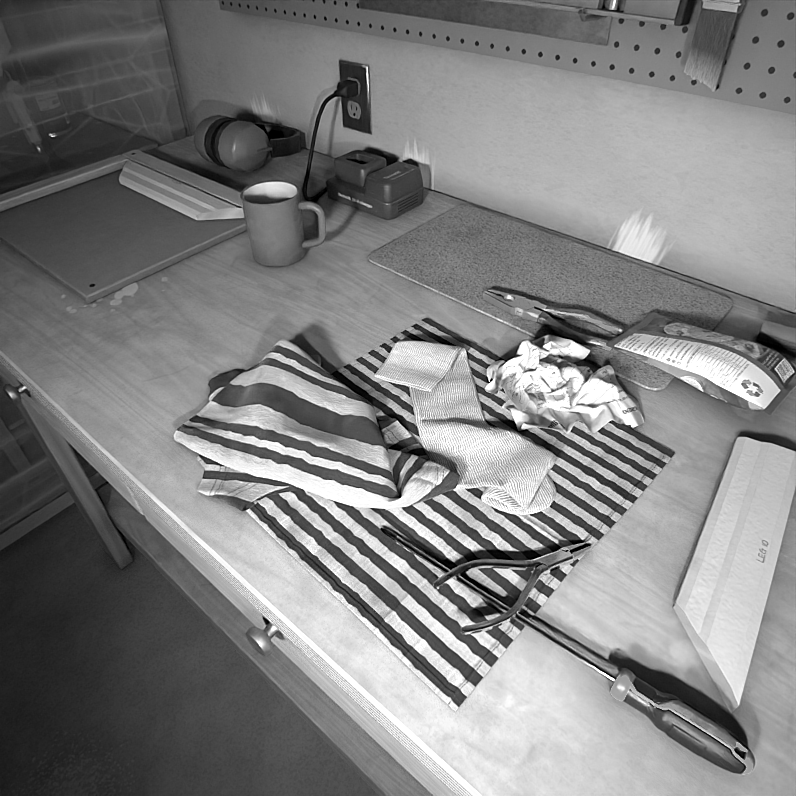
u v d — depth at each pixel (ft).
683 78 2.241
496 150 3.036
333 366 2.255
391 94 3.285
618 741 1.286
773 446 1.848
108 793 3.751
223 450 1.874
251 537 1.695
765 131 2.221
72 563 5.014
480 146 3.086
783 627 1.468
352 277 2.726
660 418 2.023
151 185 3.346
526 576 1.586
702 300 2.529
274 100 3.937
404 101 3.252
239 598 2.043
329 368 2.247
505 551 1.644
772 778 1.224
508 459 1.817
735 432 1.968
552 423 1.964
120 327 2.466
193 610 4.688
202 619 4.632
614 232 2.844
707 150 2.389
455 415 2.027
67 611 4.689
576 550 1.629
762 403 1.909
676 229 2.640
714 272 2.627
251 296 2.623
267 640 1.808
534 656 1.430
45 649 4.460
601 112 2.589
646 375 2.172
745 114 2.235
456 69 2.943
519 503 1.701
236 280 2.724
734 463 1.823
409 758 1.666
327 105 3.646
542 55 2.549
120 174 3.480
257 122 4.170
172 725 4.056
